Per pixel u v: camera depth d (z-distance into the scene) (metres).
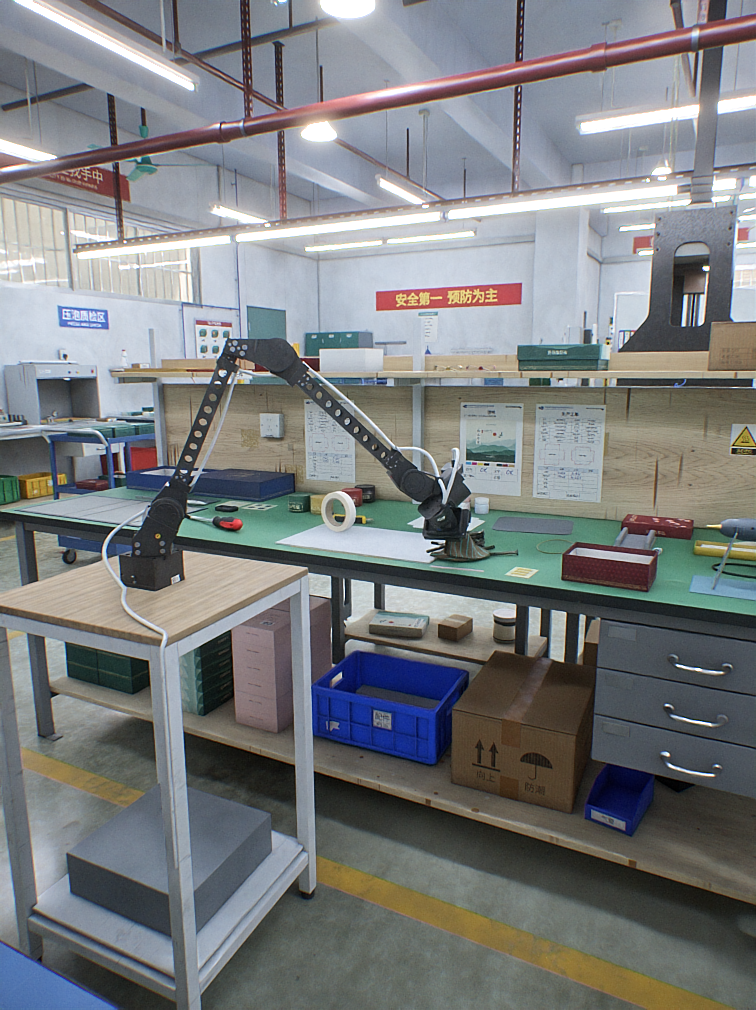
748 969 1.486
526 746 1.738
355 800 2.073
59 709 2.636
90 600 1.335
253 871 1.574
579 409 2.086
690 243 3.760
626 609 1.399
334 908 1.659
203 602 1.321
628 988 1.441
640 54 2.902
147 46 5.129
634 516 2.001
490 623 3.500
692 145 7.733
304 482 2.589
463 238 9.436
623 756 1.491
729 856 1.571
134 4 4.688
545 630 2.850
